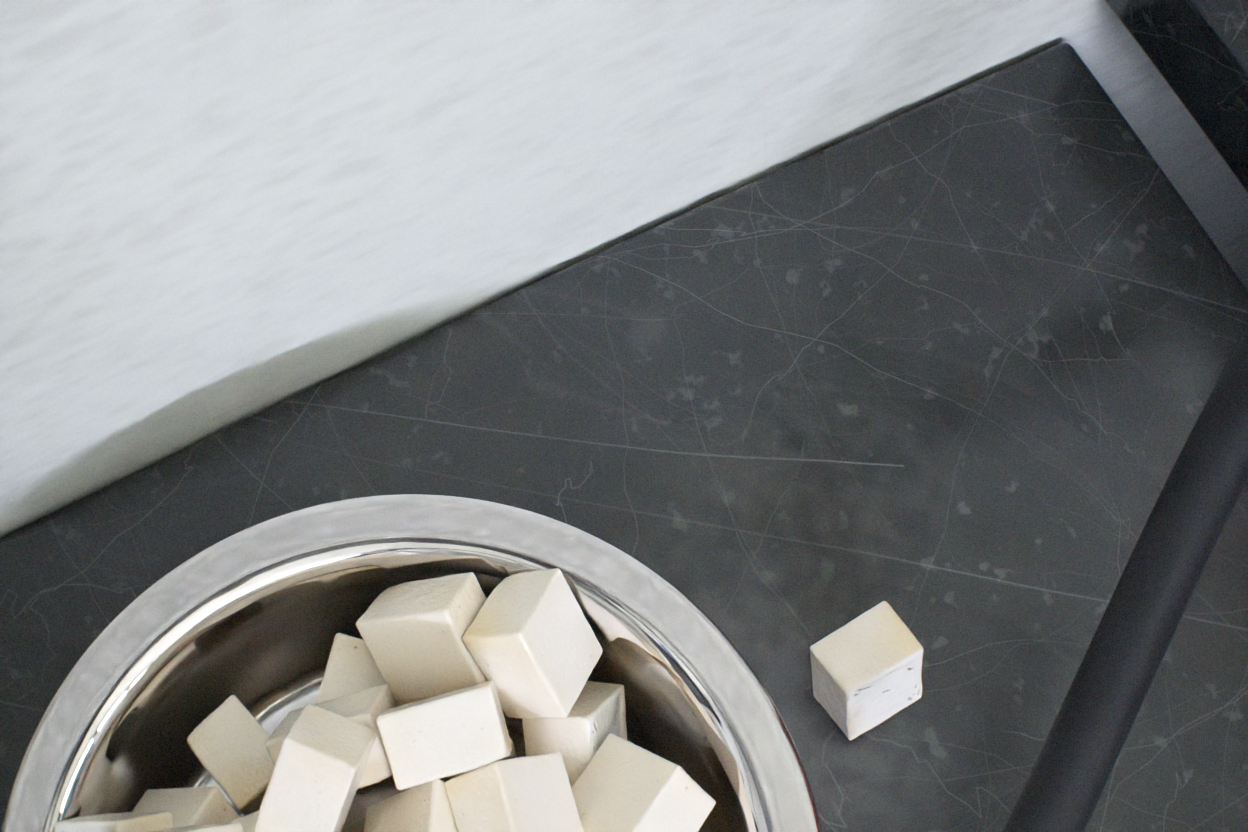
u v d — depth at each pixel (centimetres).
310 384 43.0
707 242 44.1
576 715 35.7
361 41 32.0
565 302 43.4
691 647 35.7
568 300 43.5
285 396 42.9
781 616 40.5
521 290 43.6
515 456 41.9
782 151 44.9
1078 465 42.1
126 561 40.7
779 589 40.8
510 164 38.7
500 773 33.3
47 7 26.8
